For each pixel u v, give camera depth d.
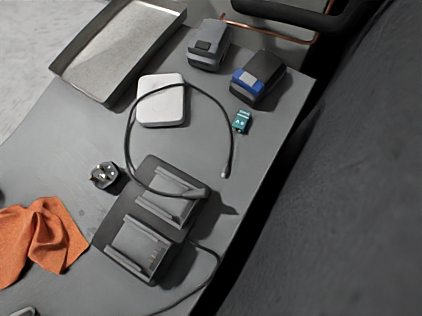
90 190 0.470
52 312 0.403
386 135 0.153
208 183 0.460
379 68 0.236
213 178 0.463
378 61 0.251
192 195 0.382
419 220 0.087
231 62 0.541
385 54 0.236
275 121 0.491
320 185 0.262
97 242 0.406
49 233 0.443
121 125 0.509
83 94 0.539
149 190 0.412
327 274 0.137
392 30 0.261
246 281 0.367
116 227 0.412
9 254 0.425
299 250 0.216
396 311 0.080
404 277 0.081
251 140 0.482
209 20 0.516
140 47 0.564
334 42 1.287
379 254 0.097
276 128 0.487
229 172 0.465
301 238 0.229
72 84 0.503
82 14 1.876
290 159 0.673
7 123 1.585
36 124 0.526
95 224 0.449
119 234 0.398
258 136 0.484
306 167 0.392
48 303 0.407
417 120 0.121
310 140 0.502
